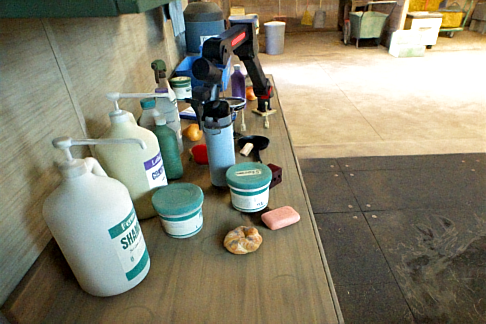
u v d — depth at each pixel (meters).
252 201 0.894
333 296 0.678
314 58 6.862
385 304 1.749
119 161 0.788
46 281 0.654
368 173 2.882
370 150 3.251
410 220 2.330
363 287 1.848
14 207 0.606
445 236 2.182
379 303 1.756
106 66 1.027
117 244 0.628
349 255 2.058
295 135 3.611
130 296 0.688
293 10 9.619
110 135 0.793
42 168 0.691
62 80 0.781
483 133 3.555
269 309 0.654
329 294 0.681
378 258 2.031
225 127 0.893
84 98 0.881
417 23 7.033
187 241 0.827
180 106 1.683
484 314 1.683
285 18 9.662
